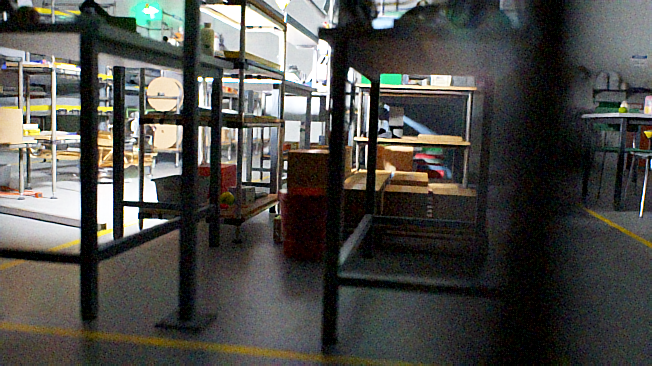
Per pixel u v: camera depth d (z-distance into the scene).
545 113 0.105
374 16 1.978
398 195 2.953
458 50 1.769
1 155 7.823
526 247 0.107
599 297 0.112
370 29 1.596
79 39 1.758
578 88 0.104
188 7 1.750
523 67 0.105
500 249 0.109
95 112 1.791
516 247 0.108
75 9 11.358
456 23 2.085
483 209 0.112
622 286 2.474
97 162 1.817
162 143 7.104
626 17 0.108
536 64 0.104
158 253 2.740
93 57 1.764
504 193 0.108
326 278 1.708
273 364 1.563
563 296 0.107
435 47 1.720
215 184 2.887
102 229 3.227
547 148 0.105
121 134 2.947
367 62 2.249
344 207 2.998
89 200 1.800
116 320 1.843
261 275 2.431
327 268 1.705
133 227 3.328
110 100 7.182
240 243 3.022
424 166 6.338
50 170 6.184
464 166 0.117
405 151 4.994
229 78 3.844
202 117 2.997
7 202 4.020
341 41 1.641
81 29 1.722
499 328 0.111
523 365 0.109
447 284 1.662
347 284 1.705
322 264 2.654
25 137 3.990
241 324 1.853
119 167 2.956
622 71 0.109
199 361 1.563
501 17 0.107
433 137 4.224
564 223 0.106
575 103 0.104
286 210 2.727
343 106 1.656
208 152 7.692
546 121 0.105
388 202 2.964
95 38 1.769
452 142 4.107
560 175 0.105
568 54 0.103
